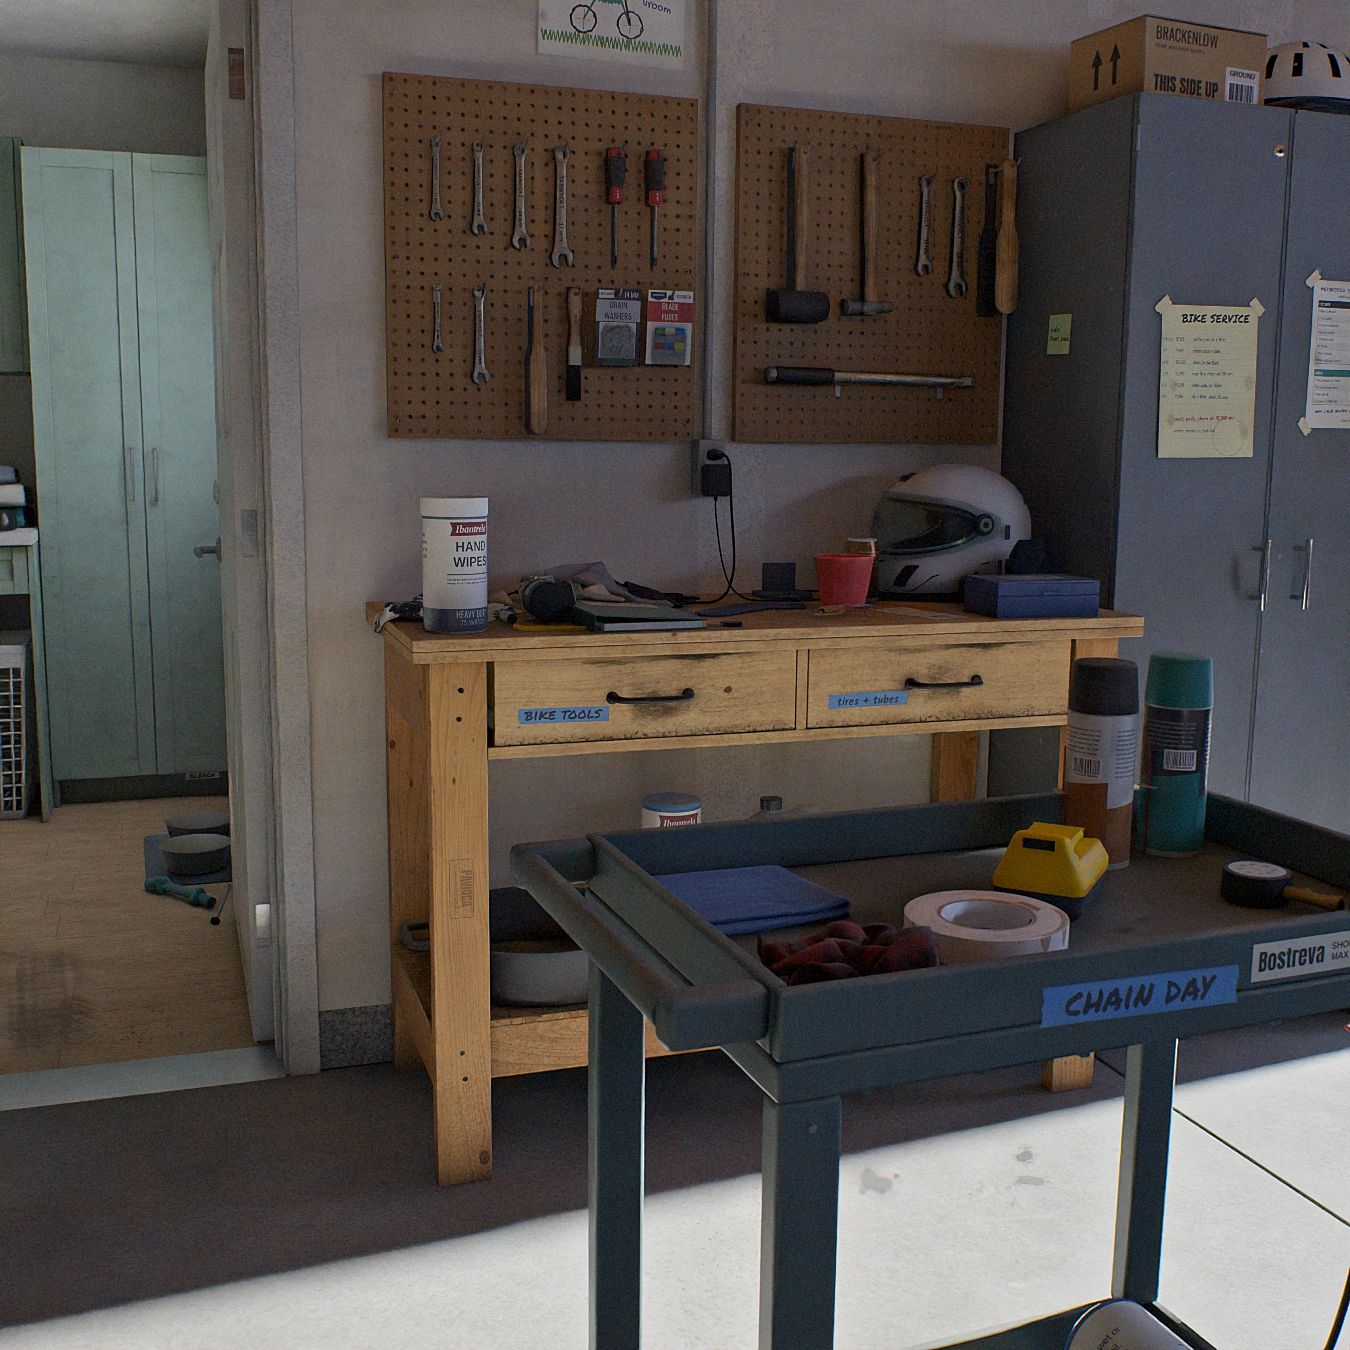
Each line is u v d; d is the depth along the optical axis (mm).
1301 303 2796
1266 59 2907
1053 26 2998
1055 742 2958
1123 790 1429
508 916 2776
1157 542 2770
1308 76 2865
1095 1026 1069
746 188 2814
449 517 2257
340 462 2670
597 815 2934
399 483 2710
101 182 4555
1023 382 3014
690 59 2767
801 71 2840
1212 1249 2220
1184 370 2730
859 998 993
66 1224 2255
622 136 2722
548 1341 1979
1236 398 2776
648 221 2762
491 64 2650
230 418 2760
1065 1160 2500
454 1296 2082
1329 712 2966
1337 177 2780
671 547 2900
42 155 4484
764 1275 1021
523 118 2659
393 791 2742
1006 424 3082
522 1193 2373
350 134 2591
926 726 2551
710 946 1082
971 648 2556
